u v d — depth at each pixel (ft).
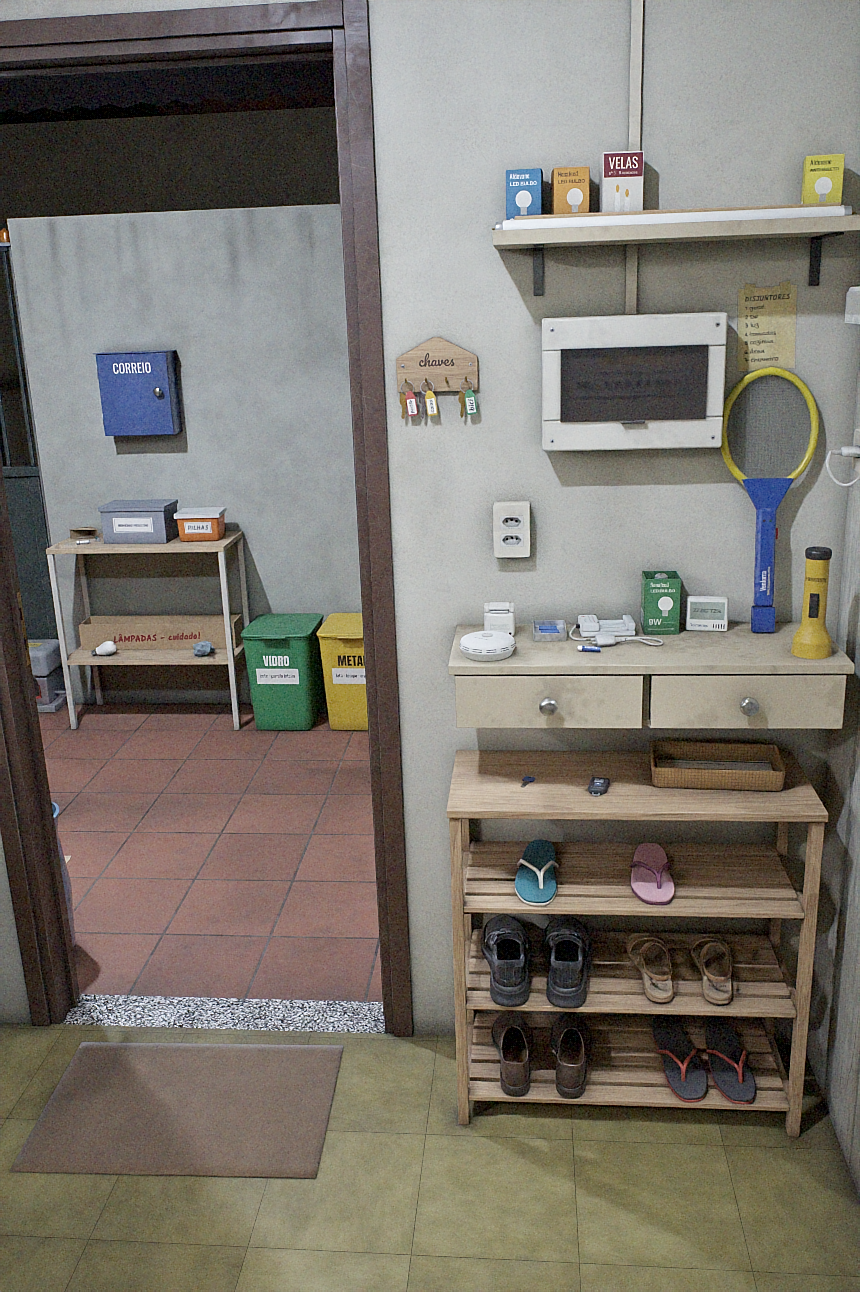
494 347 6.868
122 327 14.248
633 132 6.405
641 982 7.383
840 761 7.137
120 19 6.472
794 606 7.181
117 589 15.330
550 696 6.590
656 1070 7.610
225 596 14.120
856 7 6.144
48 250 14.044
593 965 7.589
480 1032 8.071
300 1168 7.149
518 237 6.092
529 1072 7.515
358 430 7.099
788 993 7.212
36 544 15.818
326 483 14.614
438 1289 6.252
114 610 15.428
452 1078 7.944
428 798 7.832
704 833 7.718
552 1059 7.758
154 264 13.975
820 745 7.448
